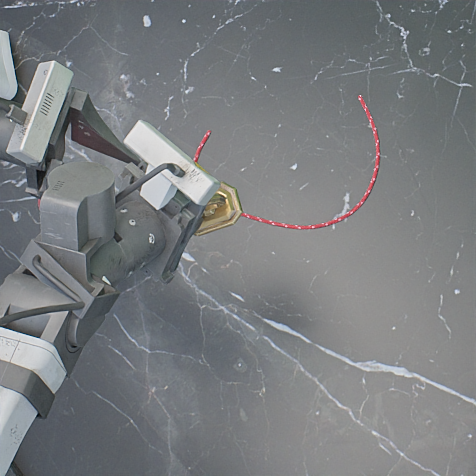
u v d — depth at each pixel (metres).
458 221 1.434
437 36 1.528
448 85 1.501
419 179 1.460
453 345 1.378
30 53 1.599
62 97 1.128
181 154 1.105
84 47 1.591
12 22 1.621
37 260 1.025
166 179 1.107
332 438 1.356
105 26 1.599
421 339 1.386
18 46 1.606
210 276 1.448
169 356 1.417
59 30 1.606
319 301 1.419
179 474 1.363
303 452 1.354
